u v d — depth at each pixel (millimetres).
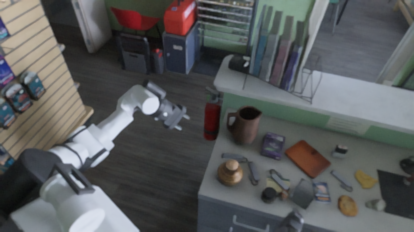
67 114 2192
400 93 1276
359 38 3943
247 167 1188
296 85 1273
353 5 4812
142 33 3475
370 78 3245
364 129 1304
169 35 2752
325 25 4172
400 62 2789
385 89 1291
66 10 4104
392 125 1125
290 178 1159
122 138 2407
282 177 1161
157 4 3110
